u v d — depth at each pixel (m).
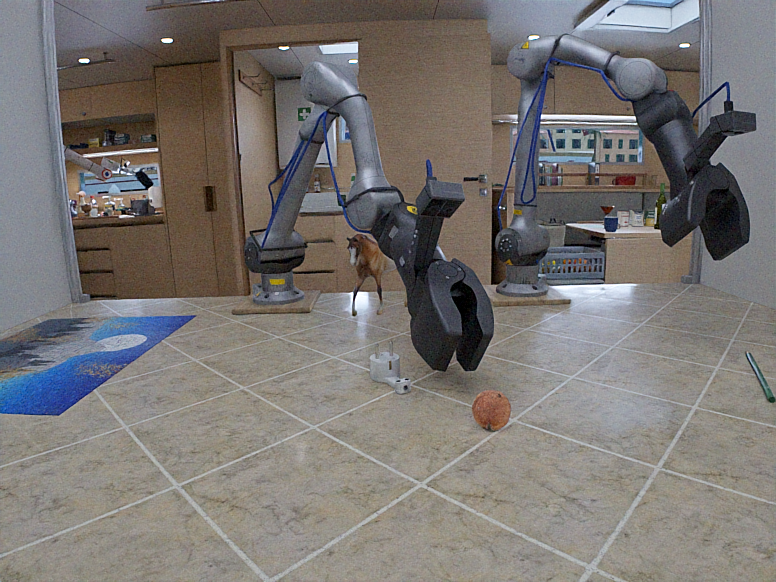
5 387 0.565
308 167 0.832
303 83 0.747
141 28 2.457
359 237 0.814
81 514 0.331
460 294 0.559
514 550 0.295
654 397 0.500
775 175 0.792
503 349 0.675
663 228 0.651
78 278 1.055
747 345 0.638
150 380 0.595
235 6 2.285
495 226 2.903
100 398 0.540
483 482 0.371
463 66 2.576
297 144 0.811
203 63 3.245
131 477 0.382
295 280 3.858
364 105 0.708
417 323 0.561
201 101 3.305
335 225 3.762
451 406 0.507
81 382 0.586
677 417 0.452
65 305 1.031
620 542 0.293
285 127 3.904
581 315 0.831
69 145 3.802
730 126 0.541
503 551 0.295
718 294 0.943
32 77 0.901
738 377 0.533
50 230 0.981
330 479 0.382
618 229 2.954
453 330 0.499
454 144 2.678
